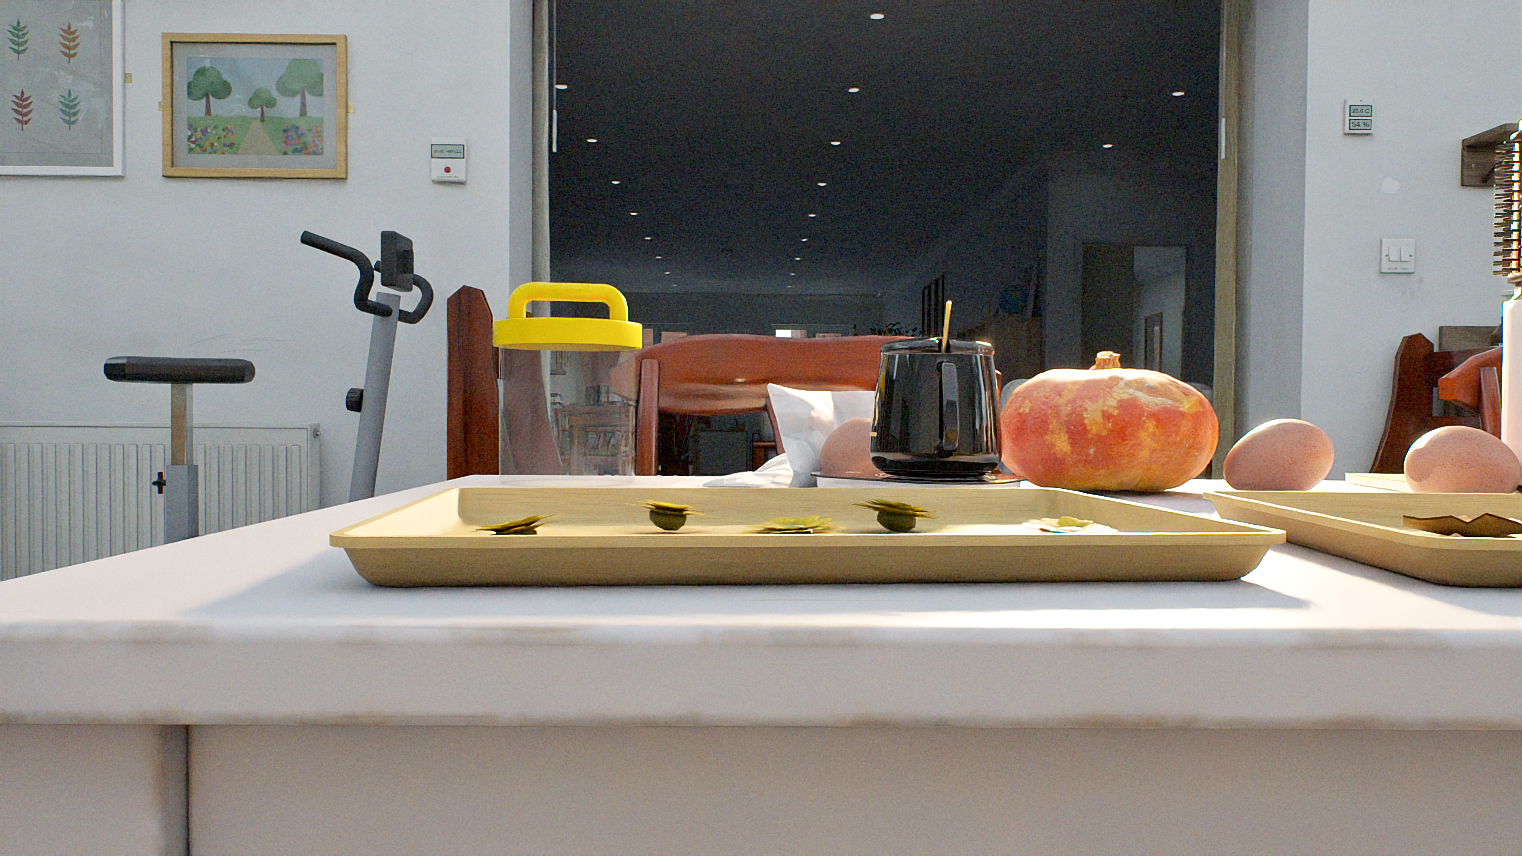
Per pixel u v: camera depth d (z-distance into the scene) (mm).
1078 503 630
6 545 2775
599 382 9195
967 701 339
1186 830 387
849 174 8539
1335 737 387
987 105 6605
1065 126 7072
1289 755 387
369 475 2466
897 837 386
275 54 2844
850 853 385
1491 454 745
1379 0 2880
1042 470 907
